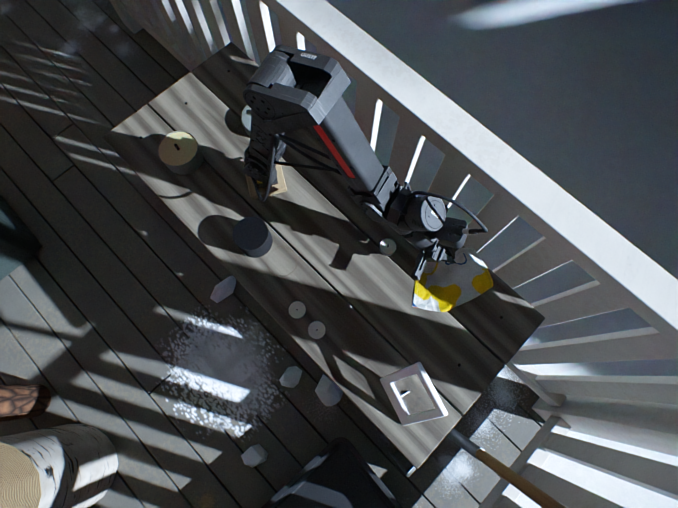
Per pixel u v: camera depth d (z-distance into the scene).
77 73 1.886
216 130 0.971
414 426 0.786
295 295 0.858
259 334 1.550
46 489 1.075
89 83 1.871
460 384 0.809
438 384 0.809
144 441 1.439
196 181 0.932
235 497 1.391
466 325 0.843
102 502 1.383
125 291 1.593
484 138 0.728
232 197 0.921
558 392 1.264
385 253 0.874
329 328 0.838
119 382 1.496
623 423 1.005
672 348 0.712
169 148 0.910
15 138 1.785
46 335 1.542
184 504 1.384
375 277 0.871
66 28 1.961
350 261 0.880
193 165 0.918
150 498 1.388
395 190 0.712
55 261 1.626
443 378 0.812
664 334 0.662
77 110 1.829
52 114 1.822
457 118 0.740
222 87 1.006
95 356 1.521
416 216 0.669
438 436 0.781
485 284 0.857
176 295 1.591
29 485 1.058
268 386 1.496
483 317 0.848
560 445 1.212
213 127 0.973
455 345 0.831
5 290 1.590
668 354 0.732
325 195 0.926
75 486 1.191
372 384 0.808
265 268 0.874
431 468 1.423
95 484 1.292
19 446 1.098
